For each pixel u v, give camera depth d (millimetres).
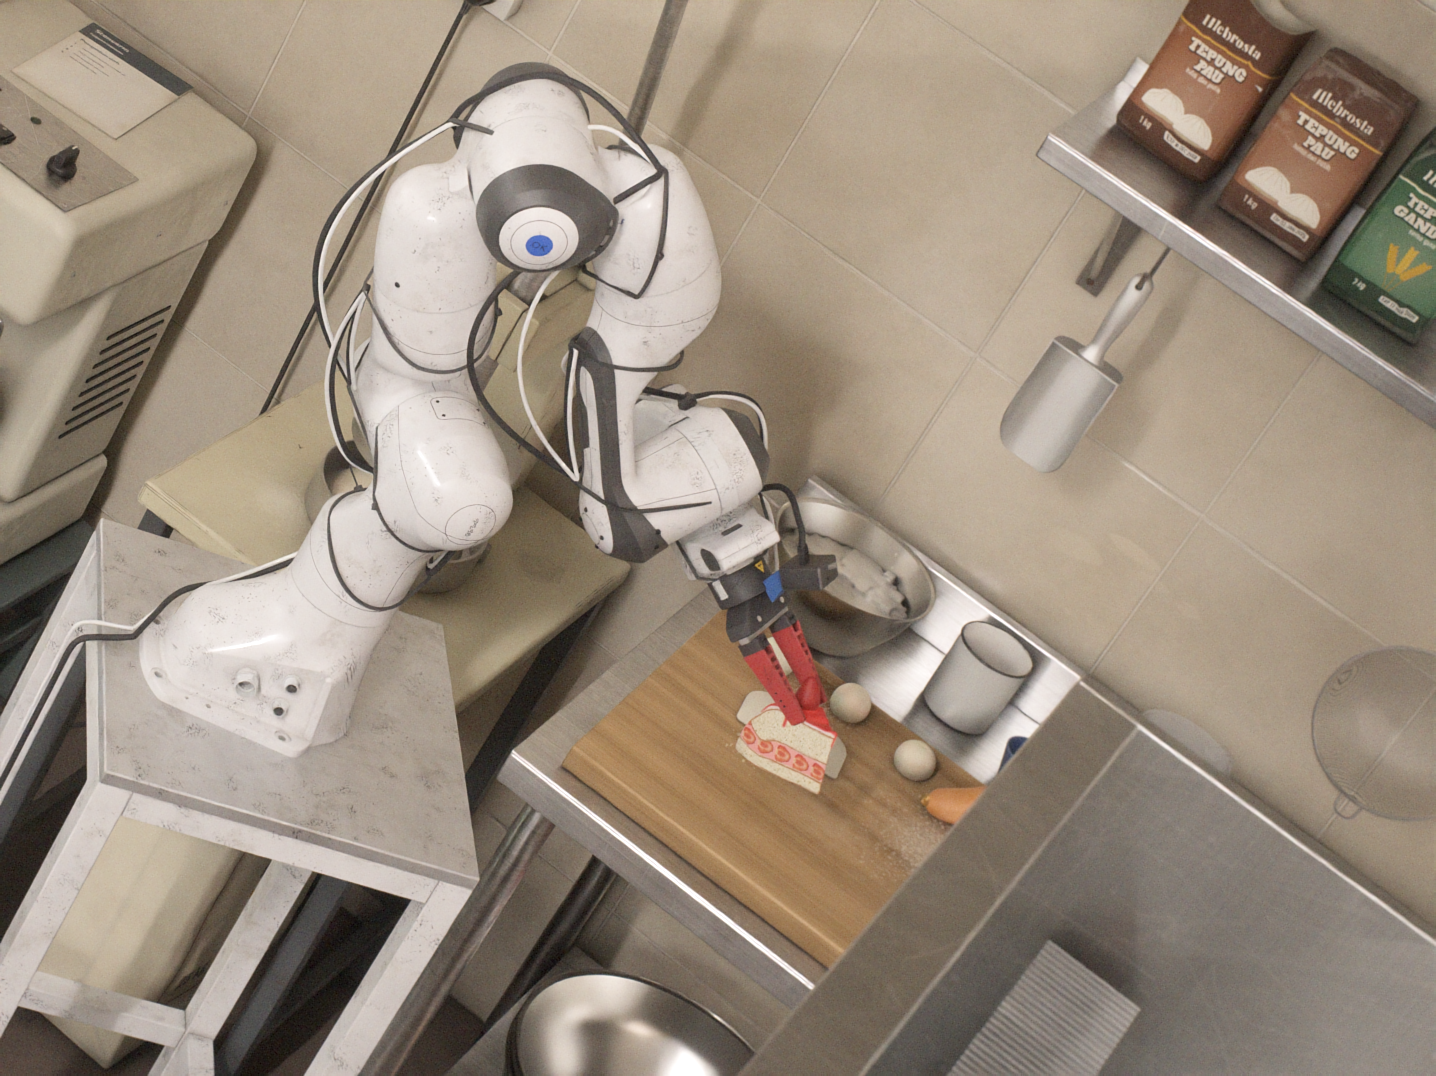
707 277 3022
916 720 3746
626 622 4119
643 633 4111
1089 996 1722
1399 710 3670
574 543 3993
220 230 4253
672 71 3887
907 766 3584
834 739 3252
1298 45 3397
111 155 3882
